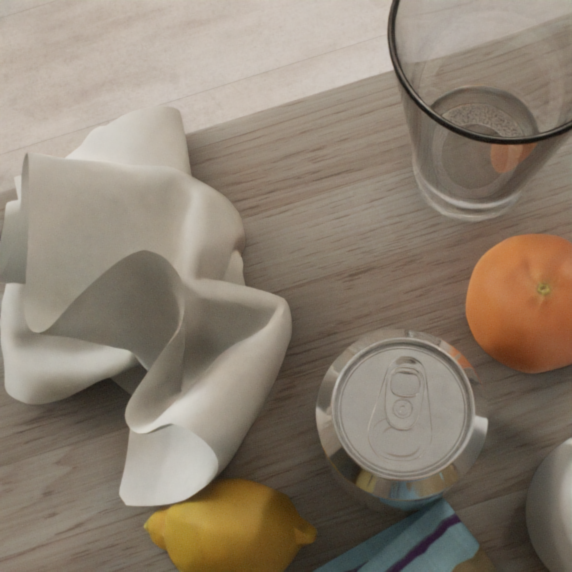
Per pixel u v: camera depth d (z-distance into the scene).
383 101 0.605
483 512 0.555
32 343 0.568
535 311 0.521
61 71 1.603
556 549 0.472
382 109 0.605
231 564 0.512
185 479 0.533
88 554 0.562
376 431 0.444
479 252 0.584
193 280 0.522
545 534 0.485
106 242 0.530
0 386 0.584
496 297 0.528
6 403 0.582
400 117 0.603
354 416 0.445
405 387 0.447
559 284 0.524
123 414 0.577
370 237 0.589
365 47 1.583
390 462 0.441
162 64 1.596
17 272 0.537
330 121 0.605
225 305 0.524
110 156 0.574
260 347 0.514
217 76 1.587
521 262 0.530
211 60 1.593
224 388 0.499
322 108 0.607
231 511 0.516
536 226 0.585
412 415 0.443
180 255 0.527
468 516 0.555
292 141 0.604
